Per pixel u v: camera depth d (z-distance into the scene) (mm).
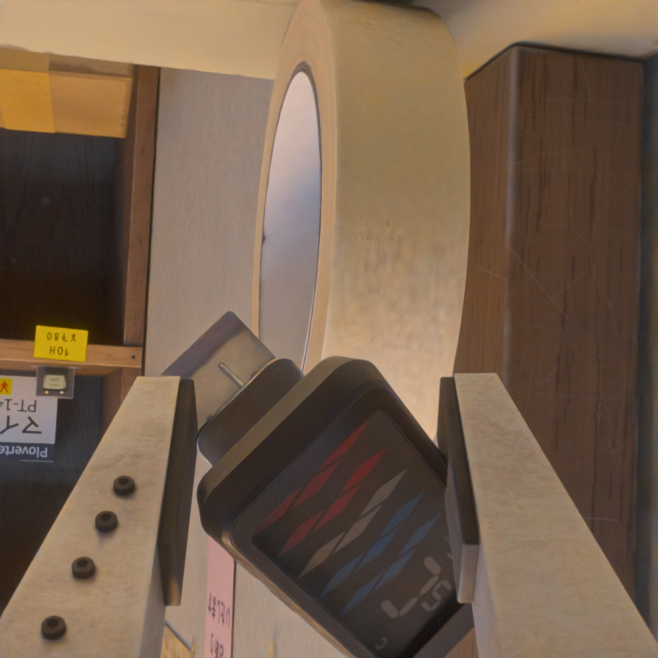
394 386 232
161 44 312
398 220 224
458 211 227
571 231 298
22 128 1297
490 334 300
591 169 300
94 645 132
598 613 135
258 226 322
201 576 935
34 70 1092
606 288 299
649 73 317
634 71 306
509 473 154
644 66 320
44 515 1623
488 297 303
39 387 1424
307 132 300
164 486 154
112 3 284
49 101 1188
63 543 144
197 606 944
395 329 227
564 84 301
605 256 300
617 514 295
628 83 305
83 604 137
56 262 1654
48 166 1662
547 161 298
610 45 299
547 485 153
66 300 1653
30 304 1641
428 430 240
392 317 226
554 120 299
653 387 306
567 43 299
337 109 227
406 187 225
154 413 165
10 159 1650
